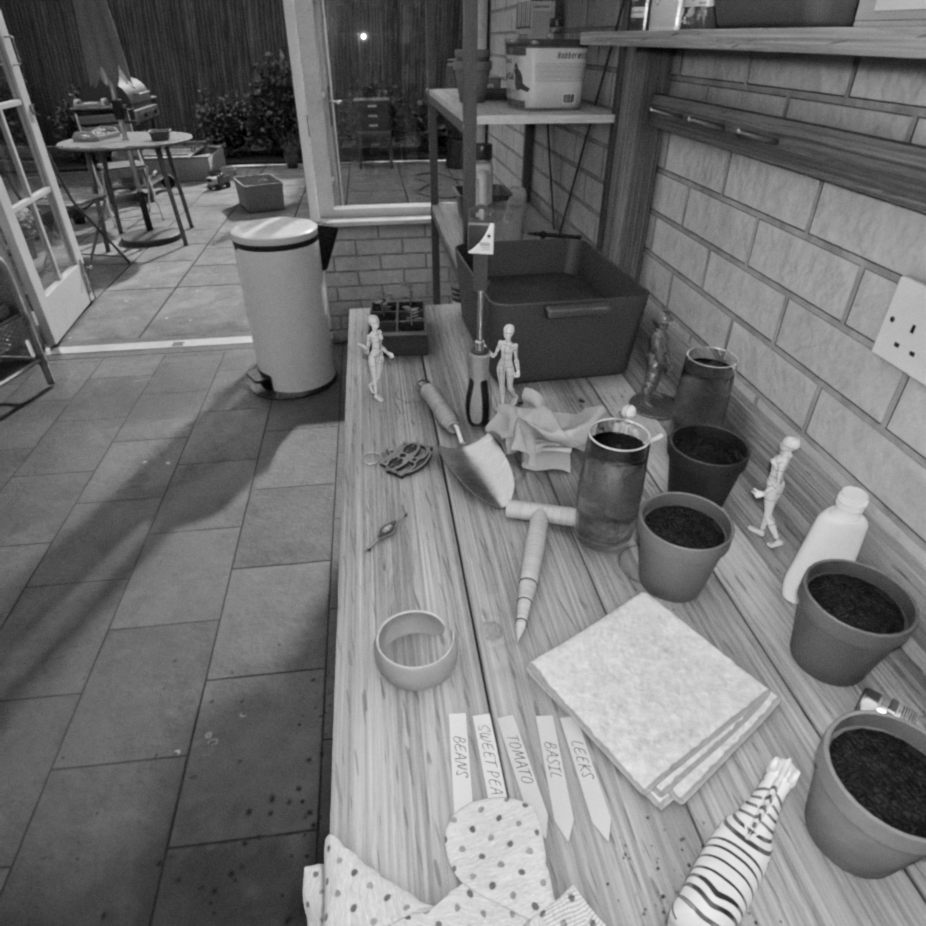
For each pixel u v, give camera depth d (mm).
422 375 1033
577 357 994
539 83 1281
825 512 565
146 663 1584
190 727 1436
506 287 1165
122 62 4221
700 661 549
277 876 1178
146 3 7610
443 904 389
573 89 1304
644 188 1173
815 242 753
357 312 1267
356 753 489
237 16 7811
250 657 1601
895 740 422
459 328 1198
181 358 3087
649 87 1074
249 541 1970
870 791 393
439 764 482
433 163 2009
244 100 8351
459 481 788
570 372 1010
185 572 1855
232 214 5601
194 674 1557
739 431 821
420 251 3024
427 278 3105
